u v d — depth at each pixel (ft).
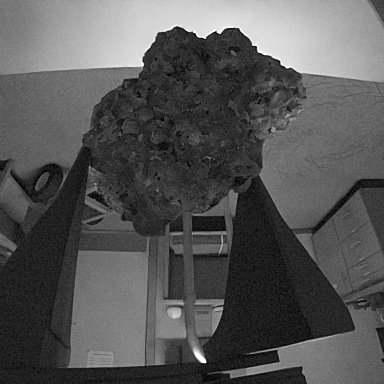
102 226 8.404
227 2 0.694
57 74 3.790
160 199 0.299
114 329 6.905
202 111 0.307
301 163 5.856
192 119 0.294
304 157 5.676
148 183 0.299
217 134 0.298
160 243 8.489
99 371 0.188
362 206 6.012
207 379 0.343
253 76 0.304
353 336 6.866
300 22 0.740
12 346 0.179
